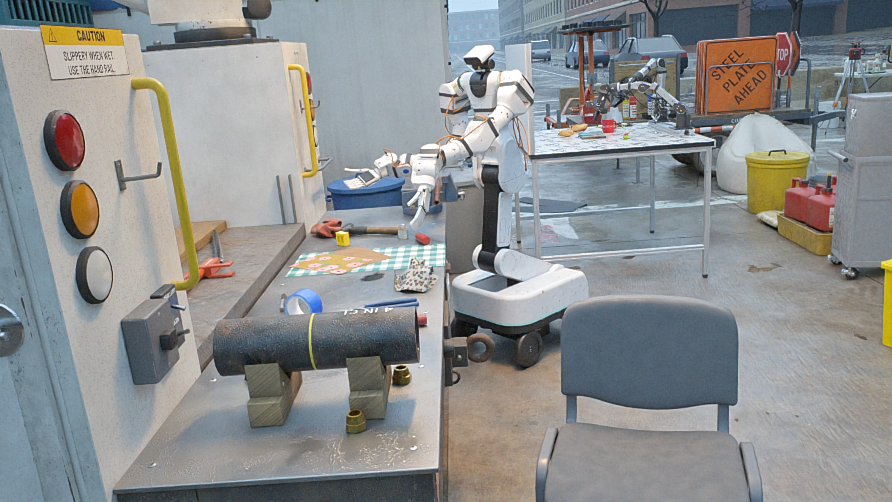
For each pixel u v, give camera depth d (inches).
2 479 48.26
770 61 286.97
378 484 50.90
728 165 266.47
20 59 43.37
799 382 122.79
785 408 114.81
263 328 58.01
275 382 57.52
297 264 102.50
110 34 55.07
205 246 107.54
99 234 51.31
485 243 137.56
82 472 49.20
